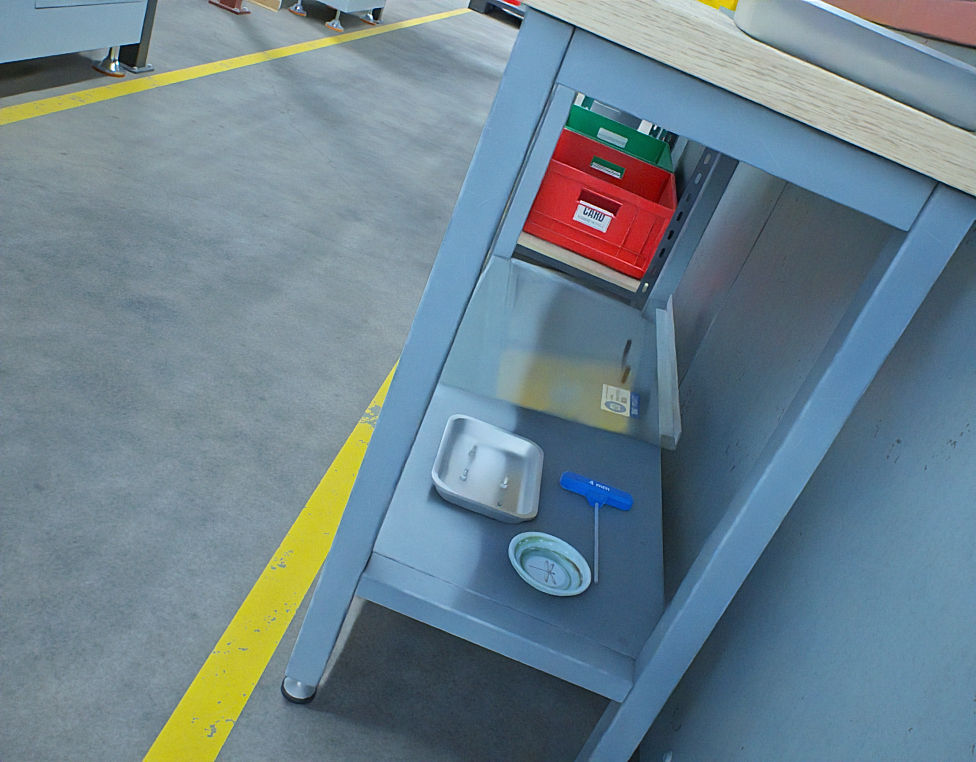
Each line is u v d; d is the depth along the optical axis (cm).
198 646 100.5
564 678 91.6
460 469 112.1
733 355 142.3
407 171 285.8
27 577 100.0
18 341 136.3
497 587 95.7
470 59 524.7
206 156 232.2
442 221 256.3
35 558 102.7
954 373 73.6
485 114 405.9
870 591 72.7
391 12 570.7
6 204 171.5
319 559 119.4
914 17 117.3
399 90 383.3
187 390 141.3
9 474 112.3
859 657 70.3
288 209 221.5
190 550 112.5
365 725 99.6
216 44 336.3
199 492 122.2
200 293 169.4
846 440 88.7
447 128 355.8
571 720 111.3
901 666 64.3
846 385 74.5
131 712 90.6
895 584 69.5
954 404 71.6
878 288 70.9
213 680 97.3
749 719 84.7
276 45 371.3
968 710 55.5
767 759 78.1
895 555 71.2
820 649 76.9
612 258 232.5
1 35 202.9
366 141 298.0
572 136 267.7
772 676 83.7
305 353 164.5
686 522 130.6
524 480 115.0
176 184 209.5
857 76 65.9
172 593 105.6
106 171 201.4
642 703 91.4
